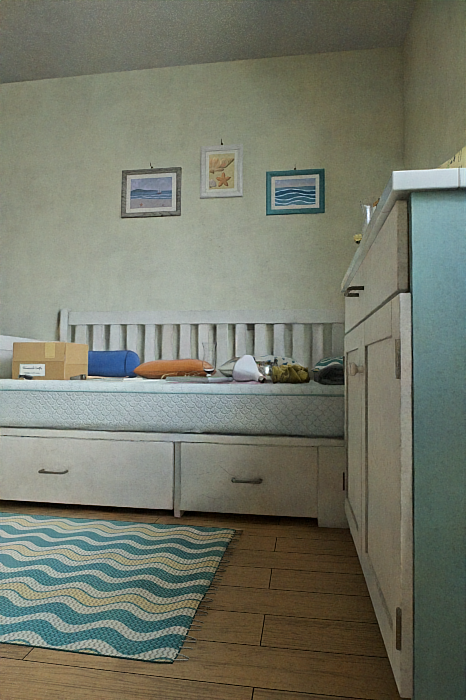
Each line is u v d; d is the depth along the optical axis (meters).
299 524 1.617
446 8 1.792
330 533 1.529
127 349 2.702
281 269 2.635
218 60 2.732
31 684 0.781
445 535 0.654
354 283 1.273
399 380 0.678
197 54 2.680
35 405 1.781
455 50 1.692
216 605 1.056
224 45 2.602
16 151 2.924
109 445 1.716
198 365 2.291
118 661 0.847
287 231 2.640
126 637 0.919
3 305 2.888
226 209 2.699
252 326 2.645
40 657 0.855
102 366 2.504
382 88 2.595
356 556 1.341
